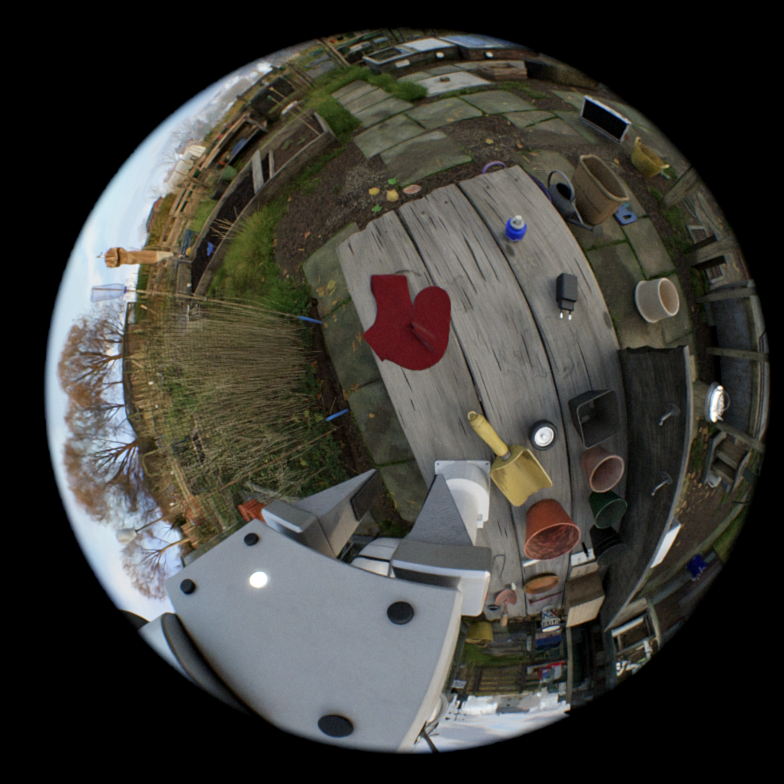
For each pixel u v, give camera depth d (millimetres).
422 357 431
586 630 922
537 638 1074
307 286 1409
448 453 455
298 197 1348
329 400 1483
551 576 393
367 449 1536
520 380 377
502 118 606
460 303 390
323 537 71
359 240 429
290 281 1508
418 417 463
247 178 1229
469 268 368
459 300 389
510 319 363
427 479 487
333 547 77
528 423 385
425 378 442
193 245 1833
